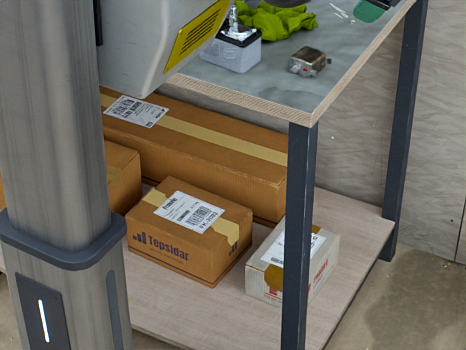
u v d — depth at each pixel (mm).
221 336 2045
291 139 1619
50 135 1066
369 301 2393
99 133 1129
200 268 2149
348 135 2461
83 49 1049
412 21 2150
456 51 2231
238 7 1719
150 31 1074
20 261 1186
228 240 2169
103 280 1200
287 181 1668
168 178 2311
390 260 2522
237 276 2213
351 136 2459
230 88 1561
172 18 1068
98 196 1163
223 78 1584
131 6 1067
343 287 2224
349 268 2282
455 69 2255
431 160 2406
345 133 2461
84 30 1041
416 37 2166
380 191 2513
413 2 1951
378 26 1797
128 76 1121
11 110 1072
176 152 2365
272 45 1695
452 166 2392
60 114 1053
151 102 2533
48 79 1026
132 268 2190
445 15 2196
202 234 2153
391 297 2414
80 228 1148
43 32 995
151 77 1112
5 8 997
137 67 1108
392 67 2314
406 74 2223
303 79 1609
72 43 1026
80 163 1105
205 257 2122
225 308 2120
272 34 1691
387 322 2336
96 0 1076
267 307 2139
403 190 2440
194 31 1150
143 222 2162
